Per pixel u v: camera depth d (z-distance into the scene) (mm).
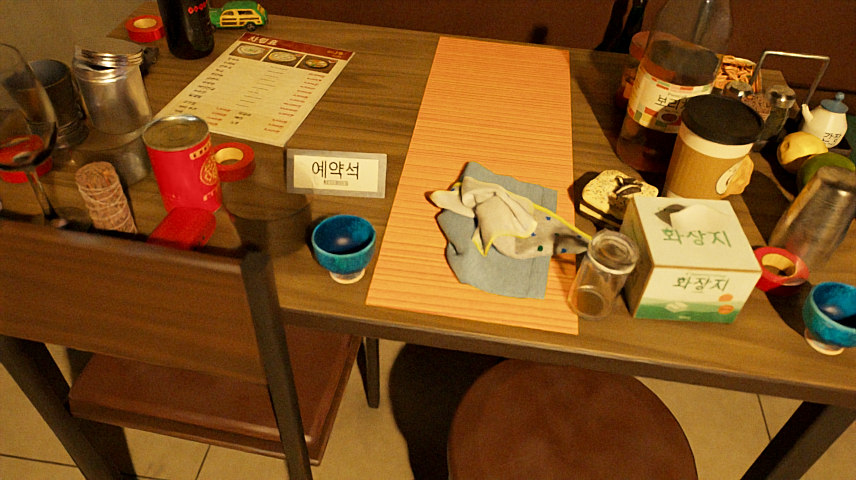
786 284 755
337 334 1020
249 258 579
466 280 743
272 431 897
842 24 1415
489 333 708
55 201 830
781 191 914
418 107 1028
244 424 902
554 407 957
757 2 1408
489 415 943
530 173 913
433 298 737
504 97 1056
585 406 961
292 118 984
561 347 701
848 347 681
